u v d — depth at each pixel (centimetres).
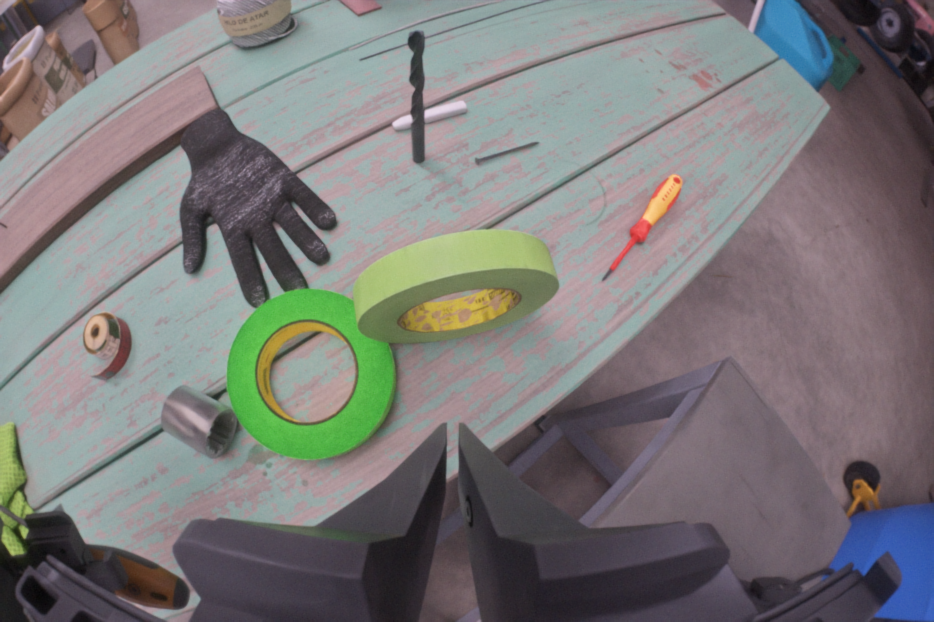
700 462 28.8
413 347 32.1
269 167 36.0
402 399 30.4
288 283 32.3
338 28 49.6
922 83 258.2
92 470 25.4
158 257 35.0
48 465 24.3
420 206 37.4
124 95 45.2
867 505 74.8
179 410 24.7
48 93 93.0
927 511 37.6
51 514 10.1
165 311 32.3
